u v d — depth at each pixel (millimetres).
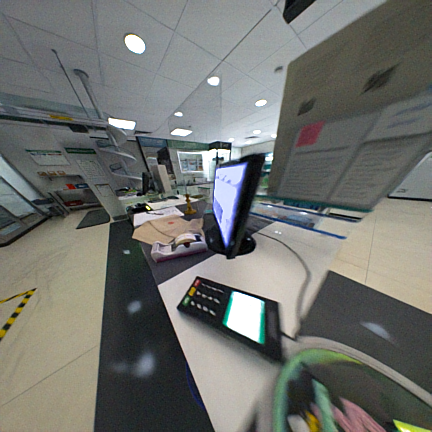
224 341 179
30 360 700
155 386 594
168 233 480
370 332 746
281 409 519
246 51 1290
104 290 1107
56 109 2187
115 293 1072
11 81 1528
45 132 2954
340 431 380
